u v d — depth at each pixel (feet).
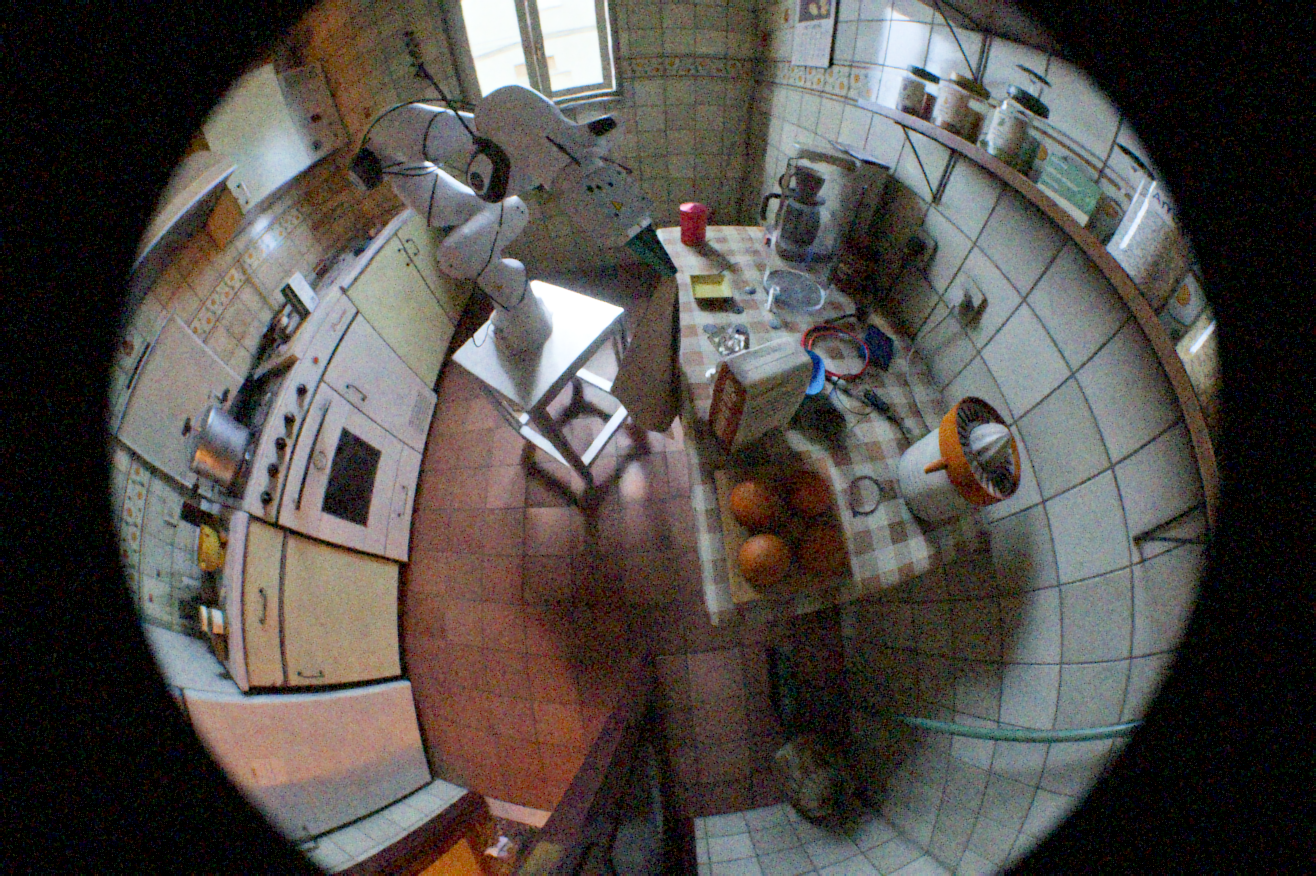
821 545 1.173
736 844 1.285
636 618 3.301
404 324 3.728
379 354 3.183
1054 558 0.689
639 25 1.858
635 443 4.338
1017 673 0.666
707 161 4.265
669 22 1.828
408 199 1.305
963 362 1.421
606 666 3.024
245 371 1.610
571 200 0.969
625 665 3.031
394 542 3.186
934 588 1.674
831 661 2.883
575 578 3.529
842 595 1.196
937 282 1.484
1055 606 0.588
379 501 3.051
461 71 1.929
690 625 3.246
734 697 2.792
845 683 2.713
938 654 1.439
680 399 1.812
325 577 1.888
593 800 0.547
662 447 4.297
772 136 3.049
